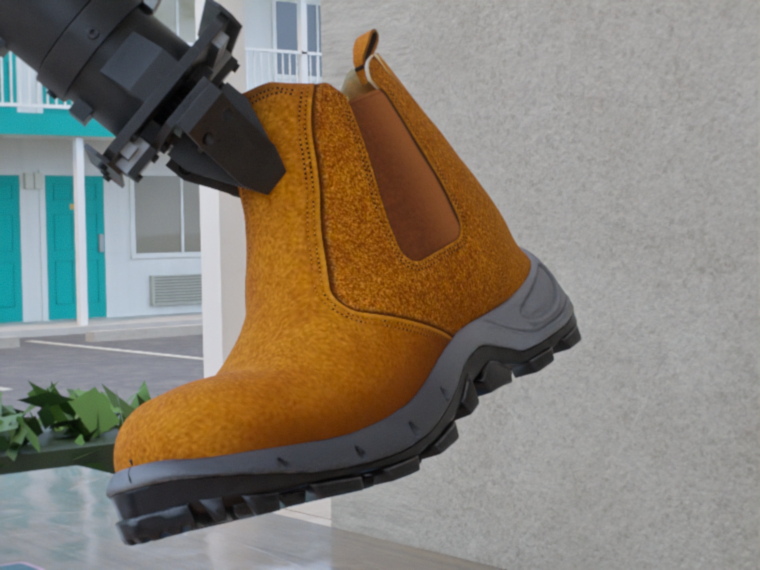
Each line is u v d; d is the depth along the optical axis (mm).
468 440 1450
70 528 1563
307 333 653
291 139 687
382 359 658
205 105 642
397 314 679
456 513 1468
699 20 1210
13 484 1849
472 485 1448
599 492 1317
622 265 1286
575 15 1317
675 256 1240
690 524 1238
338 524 1621
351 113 704
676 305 1241
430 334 691
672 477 1251
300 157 685
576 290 1329
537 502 1379
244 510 605
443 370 687
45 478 1891
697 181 1218
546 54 1347
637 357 1276
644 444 1274
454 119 1448
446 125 1457
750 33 1172
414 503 1518
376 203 697
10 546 1477
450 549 1477
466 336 714
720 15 1194
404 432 646
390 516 1549
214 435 602
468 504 1454
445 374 686
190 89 701
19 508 1684
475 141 1425
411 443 647
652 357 1263
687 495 1239
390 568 1349
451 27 1446
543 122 1353
